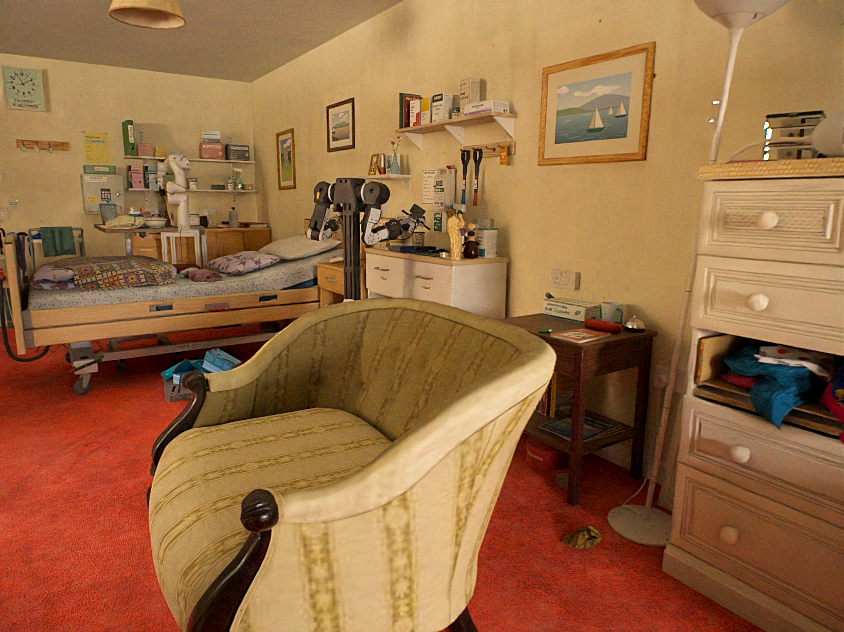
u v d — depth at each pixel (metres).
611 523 2.024
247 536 1.171
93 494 2.230
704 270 1.595
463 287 2.831
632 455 2.375
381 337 1.963
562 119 2.591
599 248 2.498
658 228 2.252
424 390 1.690
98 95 5.332
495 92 2.951
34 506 2.140
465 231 3.122
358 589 1.098
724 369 1.718
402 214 3.809
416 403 1.709
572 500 2.164
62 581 1.720
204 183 5.967
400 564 1.120
